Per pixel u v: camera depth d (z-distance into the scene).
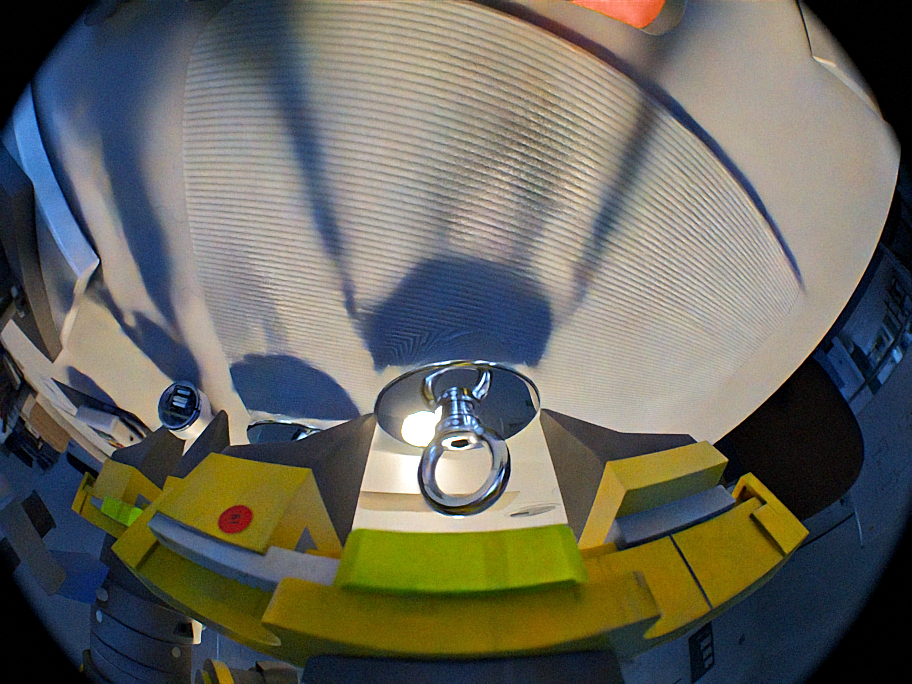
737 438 0.560
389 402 0.115
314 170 0.067
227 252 0.081
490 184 0.074
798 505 0.305
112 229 0.063
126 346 0.111
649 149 0.062
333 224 0.079
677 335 0.121
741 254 0.085
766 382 0.184
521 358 0.114
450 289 0.099
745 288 0.099
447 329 0.112
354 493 0.093
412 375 0.103
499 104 0.057
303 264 0.088
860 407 0.866
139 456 0.097
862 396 0.858
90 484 0.078
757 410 0.506
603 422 0.180
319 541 0.062
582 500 0.075
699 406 0.191
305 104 0.053
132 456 0.095
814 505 0.251
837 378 1.103
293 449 0.078
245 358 0.119
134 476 0.086
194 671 0.532
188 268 0.085
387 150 0.065
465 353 0.103
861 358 1.297
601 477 0.065
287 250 0.084
